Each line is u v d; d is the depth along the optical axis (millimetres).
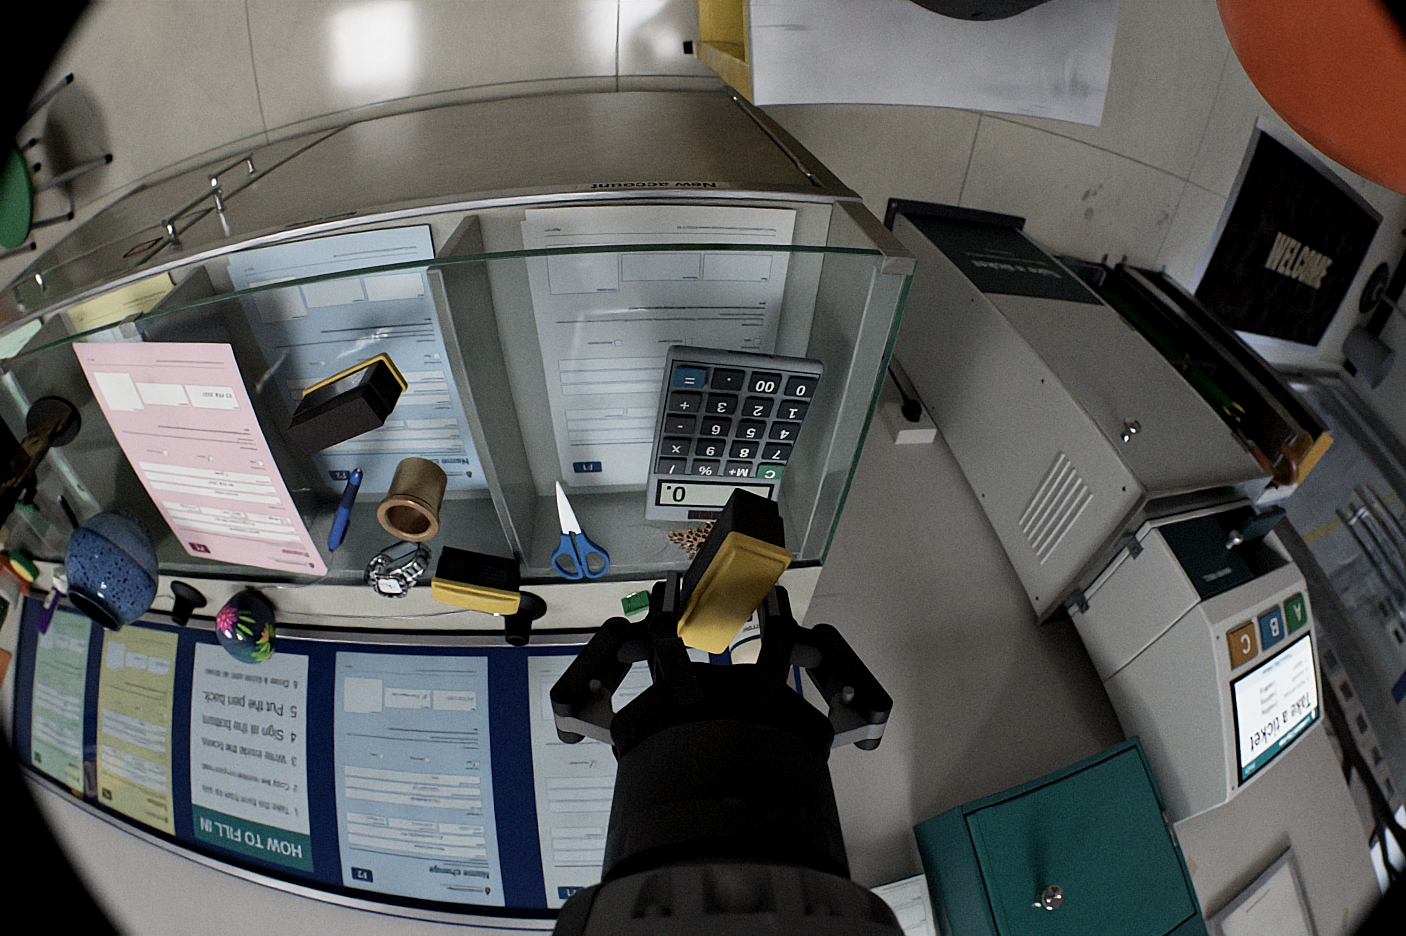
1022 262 1047
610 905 94
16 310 286
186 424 316
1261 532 563
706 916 87
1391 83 57
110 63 470
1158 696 529
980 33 370
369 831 442
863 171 1108
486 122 635
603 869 124
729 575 247
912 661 724
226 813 396
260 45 638
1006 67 393
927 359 1100
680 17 833
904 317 1188
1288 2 78
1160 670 533
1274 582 506
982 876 408
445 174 442
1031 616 783
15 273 620
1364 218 1222
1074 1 341
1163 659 531
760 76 389
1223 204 1208
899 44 377
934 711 668
